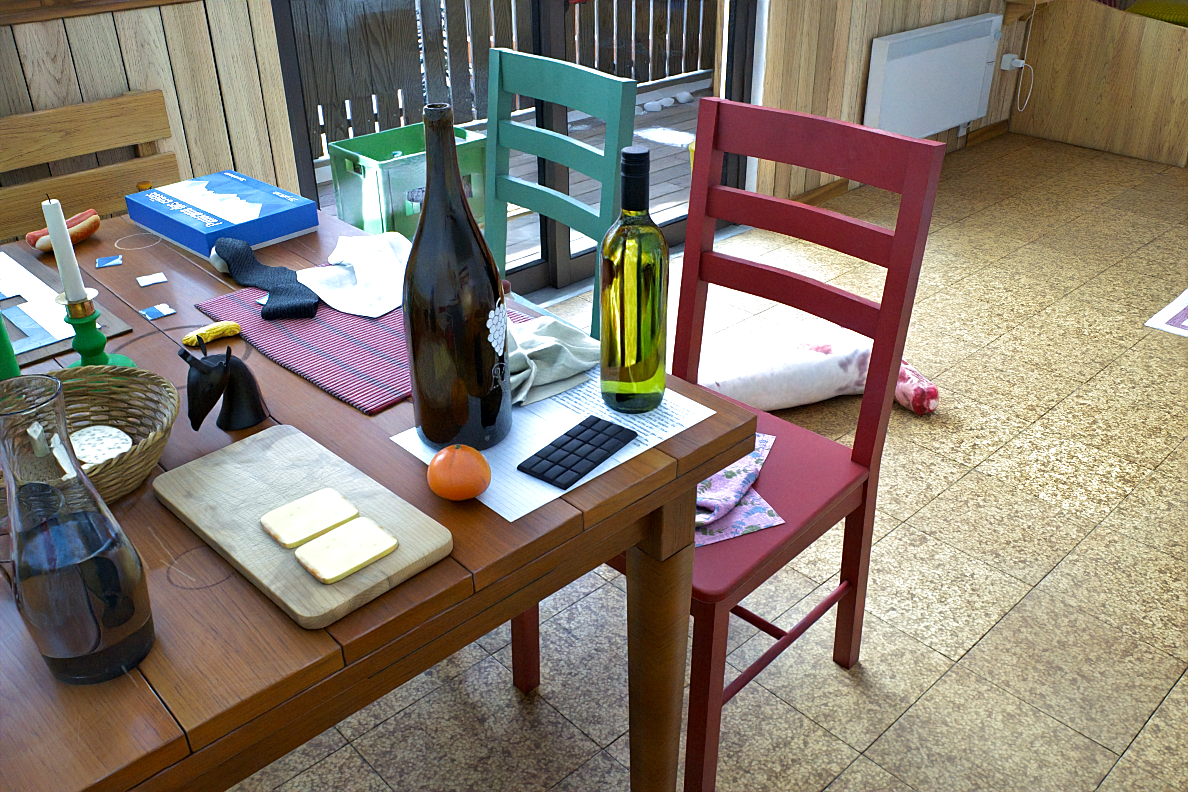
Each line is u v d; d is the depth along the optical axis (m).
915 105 4.093
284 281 1.458
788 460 1.584
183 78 2.170
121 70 2.077
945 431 2.515
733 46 3.444
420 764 1.639
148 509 0.985
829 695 1.759
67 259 1.136
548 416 1.131
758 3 3.428
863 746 1.660
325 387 1.190
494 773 1.622
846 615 1.750
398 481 1.023
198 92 2.203
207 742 0.758
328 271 1.495
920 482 2.323
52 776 0.705
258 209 1.608
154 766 0.732
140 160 2.121
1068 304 3.168
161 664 0.801
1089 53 4.531
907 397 2.567
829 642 1.873
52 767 0.712
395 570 0.876
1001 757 1.635
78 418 1.100
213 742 0.764
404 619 0.858
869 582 2.021
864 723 1.703
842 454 1.597
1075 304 3.167
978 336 2.976
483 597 0.919
